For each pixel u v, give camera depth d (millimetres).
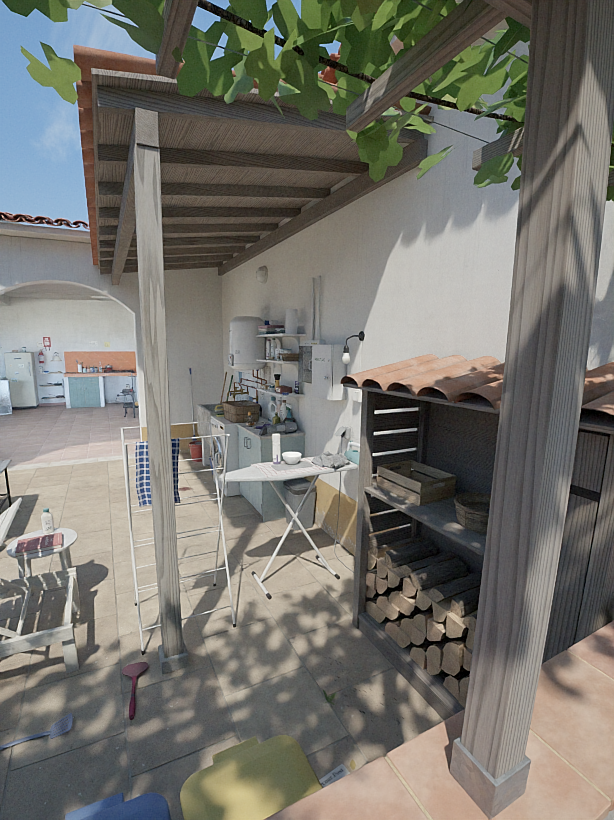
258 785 1037
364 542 2321
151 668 2083
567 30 408
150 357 1779
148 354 1773
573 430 496
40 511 4032
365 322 2920
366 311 2899
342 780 632
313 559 3218
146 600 2653
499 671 552
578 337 468
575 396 485
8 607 2530
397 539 2490
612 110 431
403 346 2571
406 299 2513
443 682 1898
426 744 694
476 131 1955
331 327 3352
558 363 458
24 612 2121
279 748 1142
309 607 2617
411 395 1709
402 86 743
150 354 1777
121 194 2551
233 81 811
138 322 5735
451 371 1806
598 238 455
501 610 544
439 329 2286
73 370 11156
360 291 2946
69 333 10966
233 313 5747
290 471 2679
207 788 1026
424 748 686
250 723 1780
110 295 5513
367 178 2674
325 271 3373
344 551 3352
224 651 2218
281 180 2894
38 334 10633
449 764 657
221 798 1002
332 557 3253
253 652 2215
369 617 2373
